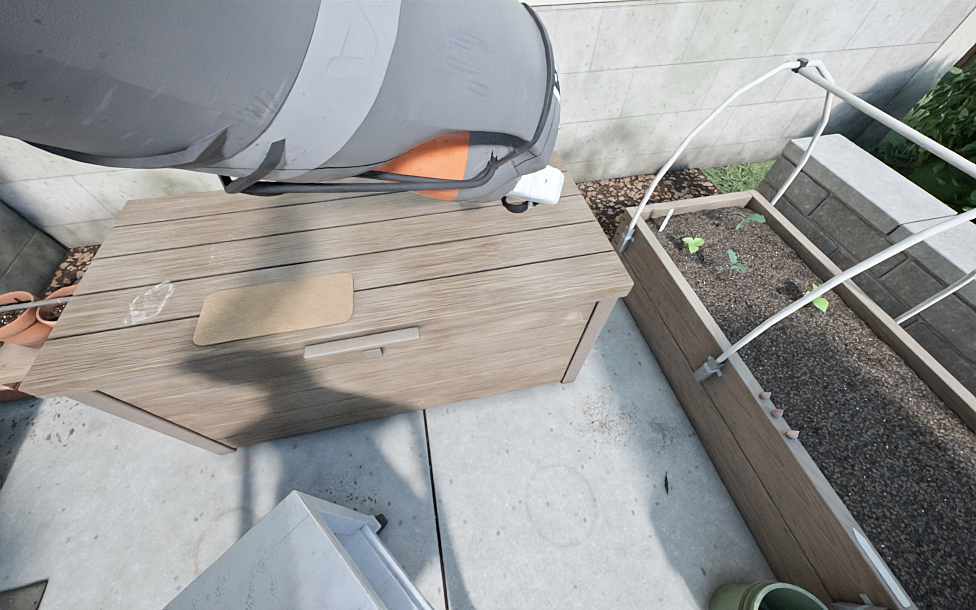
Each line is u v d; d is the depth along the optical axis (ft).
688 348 3.533
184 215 2.827
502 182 0.964
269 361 2.377
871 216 3.523
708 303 3.528
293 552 1.602
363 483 3.341
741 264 3.487
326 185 0.613
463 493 3.301
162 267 2.506
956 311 3.056
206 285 2.416
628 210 4.177
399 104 0.460
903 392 3.002
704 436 3.519
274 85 0.316
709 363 3.171
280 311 2.287
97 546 3.034
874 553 2.247
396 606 2.276
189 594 1.513
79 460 3.431
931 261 3.154
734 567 2.998
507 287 2.435
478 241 2.693
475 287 2.432
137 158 0.332
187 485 3.315
